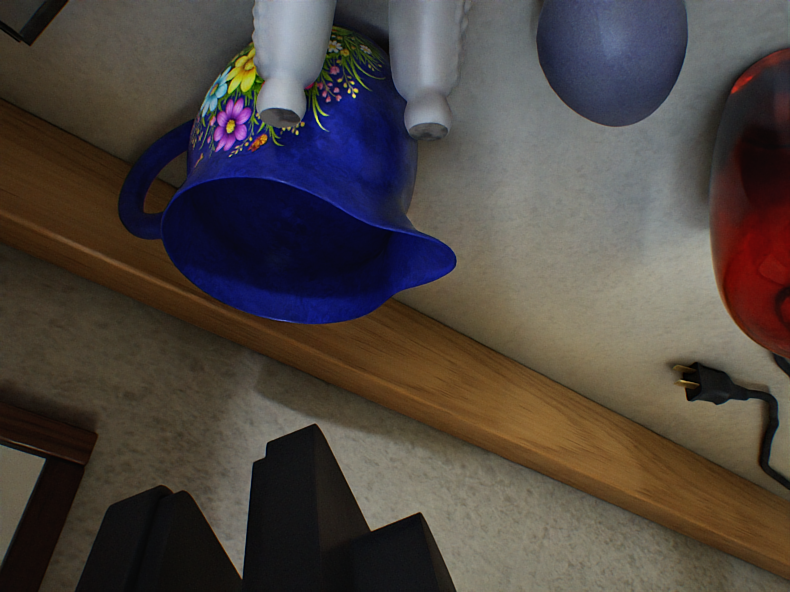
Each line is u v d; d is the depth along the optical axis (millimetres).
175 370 411
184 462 390
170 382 406
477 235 441
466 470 512
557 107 358
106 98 382
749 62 327
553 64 283
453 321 519
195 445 398
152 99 380
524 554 509
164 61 359
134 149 411
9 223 366
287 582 52
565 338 523
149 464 378
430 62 245
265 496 63
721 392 520
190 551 68
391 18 249
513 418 521
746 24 312
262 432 427
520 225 430
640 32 262
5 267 378
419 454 492
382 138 280
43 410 358
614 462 570
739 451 640
